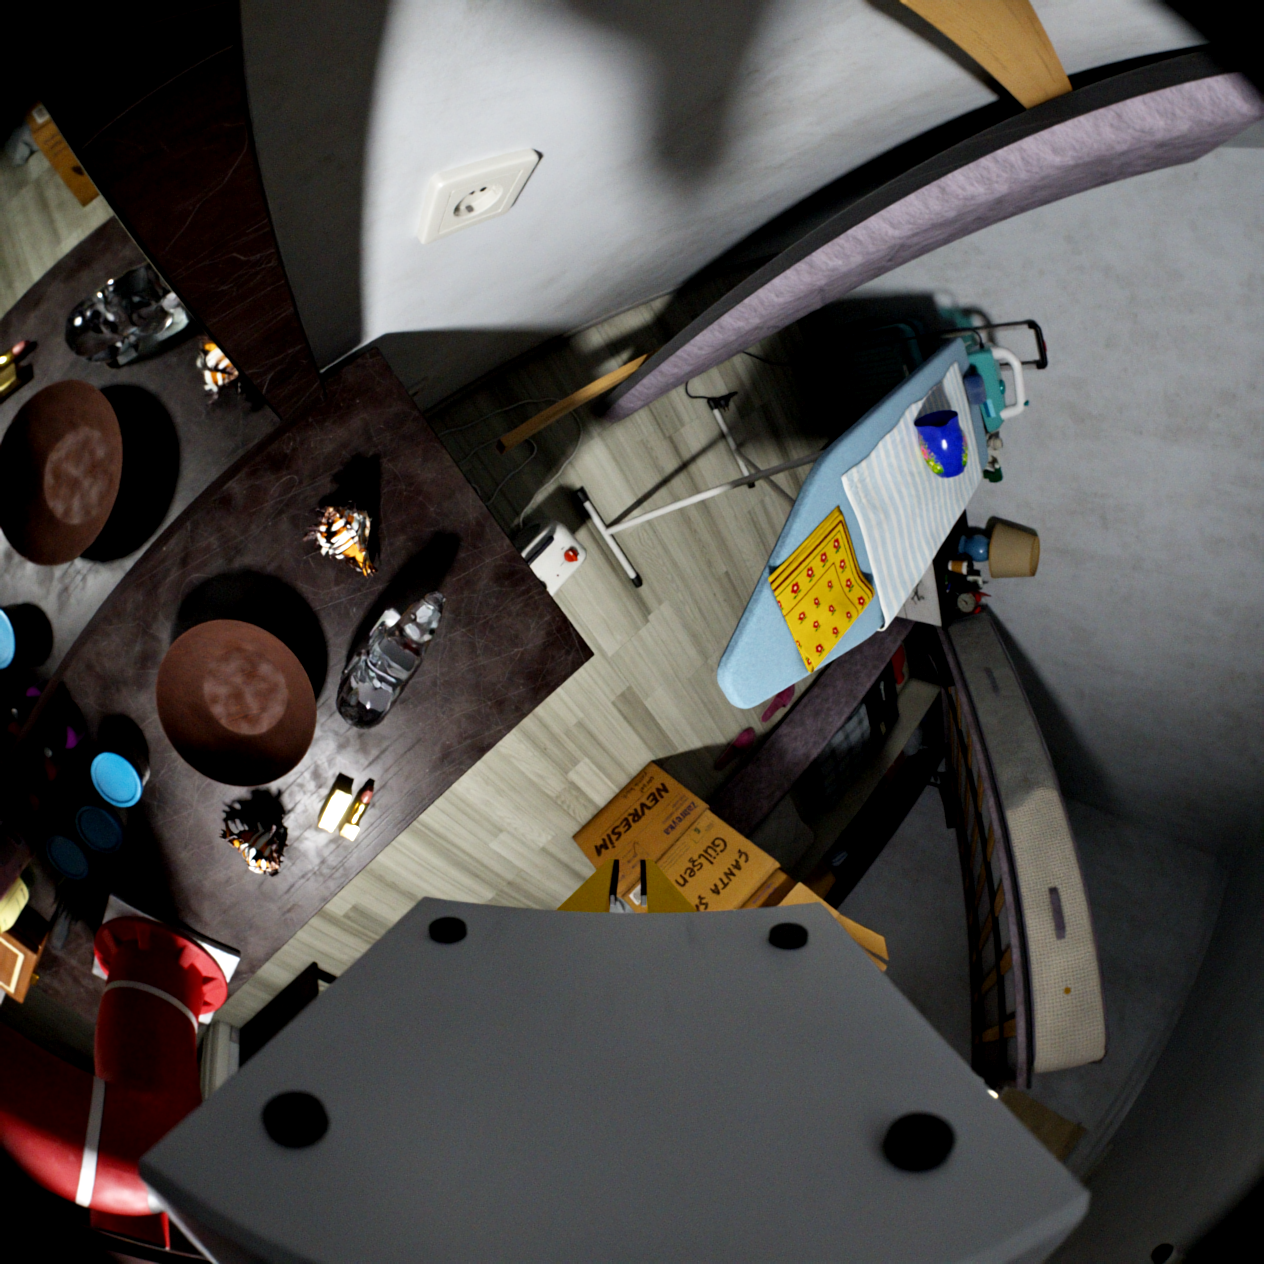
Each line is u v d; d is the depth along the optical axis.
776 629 0.664
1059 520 1.438
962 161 0.276
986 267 1.001
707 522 1.643
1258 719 0.906
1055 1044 0.637
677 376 0.993
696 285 1.372
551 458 1.281
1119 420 0.984
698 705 1.826
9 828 0.166
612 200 0.360
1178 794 1.460
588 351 1.247
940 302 1.231
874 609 0.810
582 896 0.127
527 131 0.176
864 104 0.246
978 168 0.271
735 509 1.700
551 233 0.380
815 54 0.150
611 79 0.148
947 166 0.293
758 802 1.808
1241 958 0.643
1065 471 1.289
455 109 0.125
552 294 0.651
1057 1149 0.820
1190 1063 0.546
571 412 1.270
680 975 0.052
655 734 1.739
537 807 1.527
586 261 0.554
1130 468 1.048
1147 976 1.195
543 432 1.247
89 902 0.244
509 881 1.529
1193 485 0.857
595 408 1.311
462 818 1.379
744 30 0.118
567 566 1.135
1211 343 0.541
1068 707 1.935
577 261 0.533
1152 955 1.254
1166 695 1.346
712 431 1.562
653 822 1.517
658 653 1.658
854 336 1.409
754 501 1.744
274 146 0.080
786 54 0.149
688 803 1.509
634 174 0.312
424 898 0.069
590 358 1.257
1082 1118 0.873
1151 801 1.656
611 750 1.644
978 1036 1.381
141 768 0.293
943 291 1.189
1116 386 0.919
